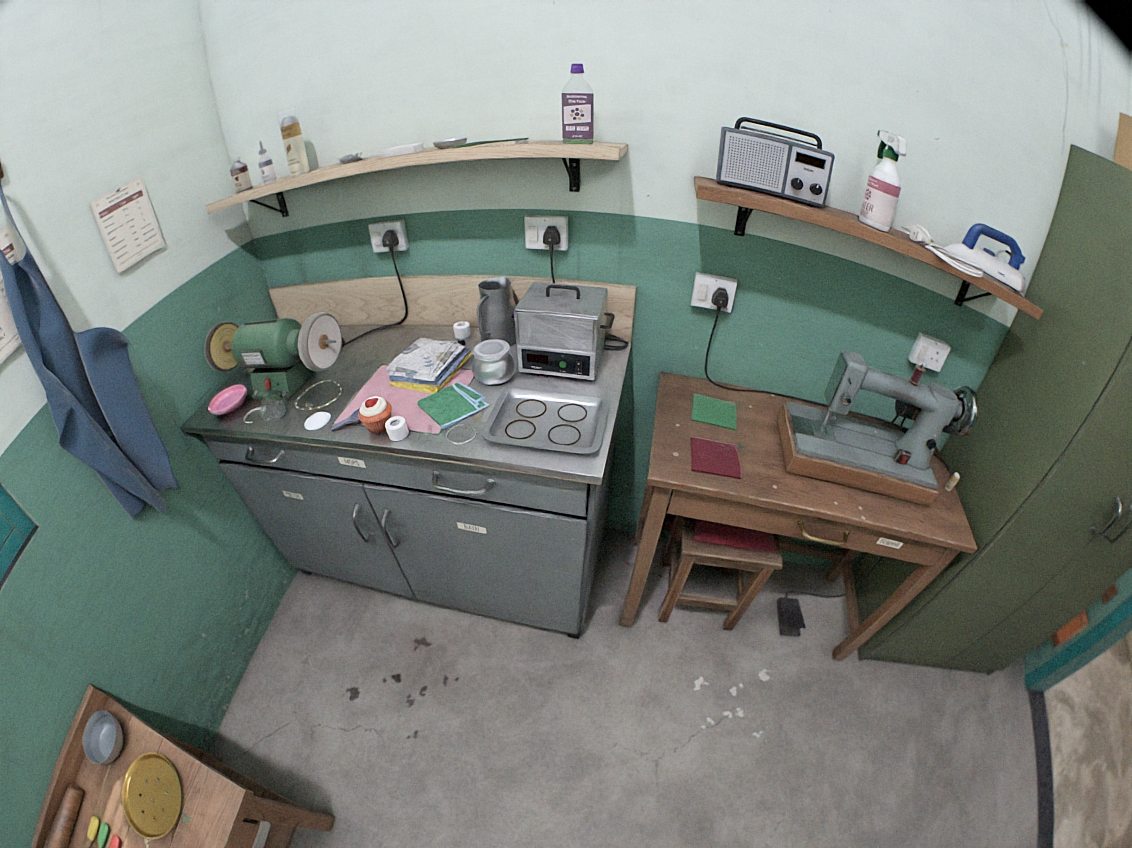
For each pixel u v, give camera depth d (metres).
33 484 0.637
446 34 0.597
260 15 0.495
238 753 1.317
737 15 0.446
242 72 0.640
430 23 0.572
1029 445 0.686
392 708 1.441
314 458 1.082
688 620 1.601
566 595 1.299
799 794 1.191
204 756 1.185
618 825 1.196
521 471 0.909
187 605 1.207
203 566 1.263
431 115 0.777
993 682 1.291
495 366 1.007
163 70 0.483
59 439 0.638
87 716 0.793
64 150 0.384
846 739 1.278
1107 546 0.630
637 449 1.498
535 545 1.141
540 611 1.418
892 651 1.315
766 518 1.014
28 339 0.506
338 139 0.839
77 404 0.669
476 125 0.790
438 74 0.686
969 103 0.360
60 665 0.737
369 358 1.179
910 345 0.909
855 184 0.665
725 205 0.823
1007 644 1.099
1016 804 0.956
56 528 0.720
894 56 0.373
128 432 0.837
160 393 0.974
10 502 0.592
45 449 0.655
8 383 0.512
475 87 0.709
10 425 0.544
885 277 0.805
